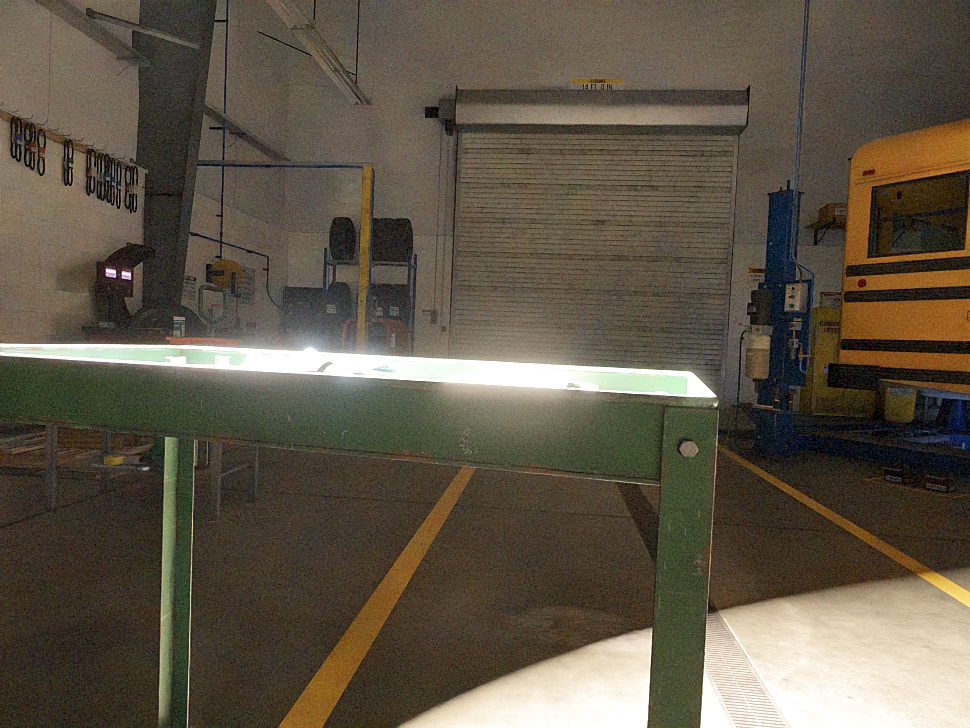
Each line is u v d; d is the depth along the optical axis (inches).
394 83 429.35
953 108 394.12
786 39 403.87
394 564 104.00
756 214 408.29
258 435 19.70
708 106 382.90
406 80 428.33
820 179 403.59
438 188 422.33
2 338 211.33
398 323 346.73
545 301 415.90
